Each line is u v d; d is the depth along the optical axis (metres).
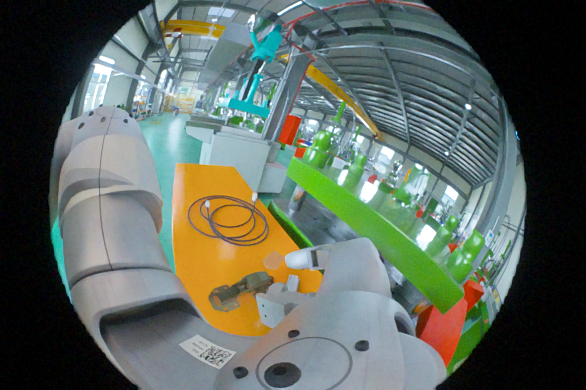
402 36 1.054
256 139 1.875
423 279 0.161
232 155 1.760
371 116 14.629
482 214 0.712
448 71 1.811
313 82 13.586
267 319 0.088
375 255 0.070
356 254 0.076
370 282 0.053
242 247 0.267
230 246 0.258
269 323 0.086
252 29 1.061
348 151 4.383
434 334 0.152
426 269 0.161
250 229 0.320
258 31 1.118
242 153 1.825
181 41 5.620
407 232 0.218
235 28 1.450
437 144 8.906
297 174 0.404
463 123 3.356
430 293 0.142
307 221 0.436
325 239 0.386
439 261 0.158
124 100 2.754
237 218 0.335
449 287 0.113
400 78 5.486
